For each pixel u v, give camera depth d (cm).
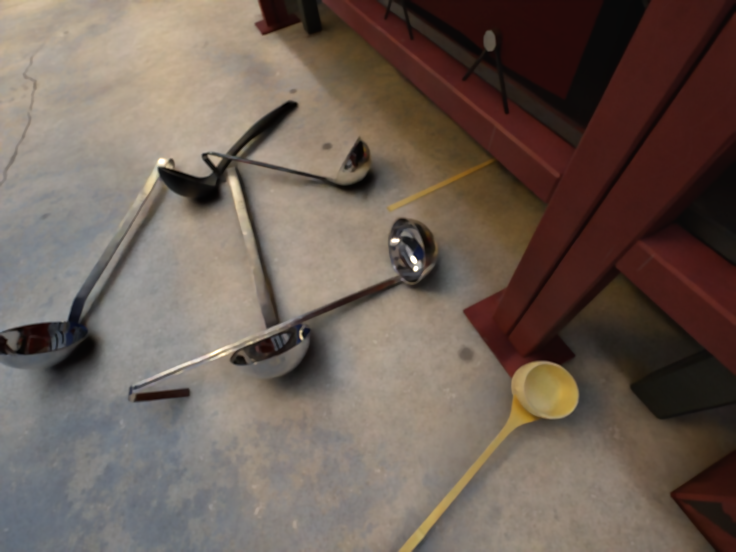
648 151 17.3
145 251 57.5
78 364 47.9
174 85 85.5
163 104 81.4
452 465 36.5
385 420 39.5
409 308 46.5
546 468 35.4
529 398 38.4
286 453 38.9
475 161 59.6
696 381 30.0
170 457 40.1
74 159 73.8
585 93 32.2
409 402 40.2
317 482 37.1
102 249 58.9
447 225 53.1
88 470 40.4
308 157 65.3
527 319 35.8
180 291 52.4
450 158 60.7
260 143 69.3
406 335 44.6
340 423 39.9
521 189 55.2
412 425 38.9
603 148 19.5
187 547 35.4
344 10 43.6
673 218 20.0
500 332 42.8
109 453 41.1
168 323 49.7
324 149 66.0
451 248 50.8
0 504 39.6
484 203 54.5
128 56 97.1
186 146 71.6
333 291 49.3
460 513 34.2
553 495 34.1
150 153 71.8
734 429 35.3
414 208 55.7
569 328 42.6
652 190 18.0
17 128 83.4
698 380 29.8
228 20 102.0
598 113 18.9
